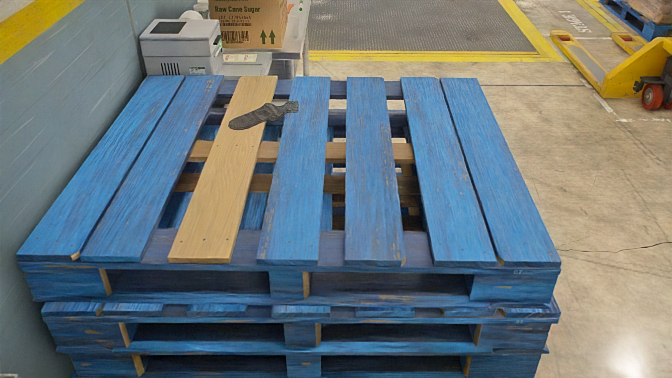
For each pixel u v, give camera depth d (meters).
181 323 1.432
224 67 2.262
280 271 1.255
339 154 1.637
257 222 1.575
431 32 5.011
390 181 1.488
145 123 1.757
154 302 1.316
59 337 1.352
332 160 1.624
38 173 1.440
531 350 1.370
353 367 1.494
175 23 2.175
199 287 1.337
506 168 1.544
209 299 1.316
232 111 1.827
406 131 2.016
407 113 1.817
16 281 1.346
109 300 1.316
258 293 1.321
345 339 1.390
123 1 1.987
